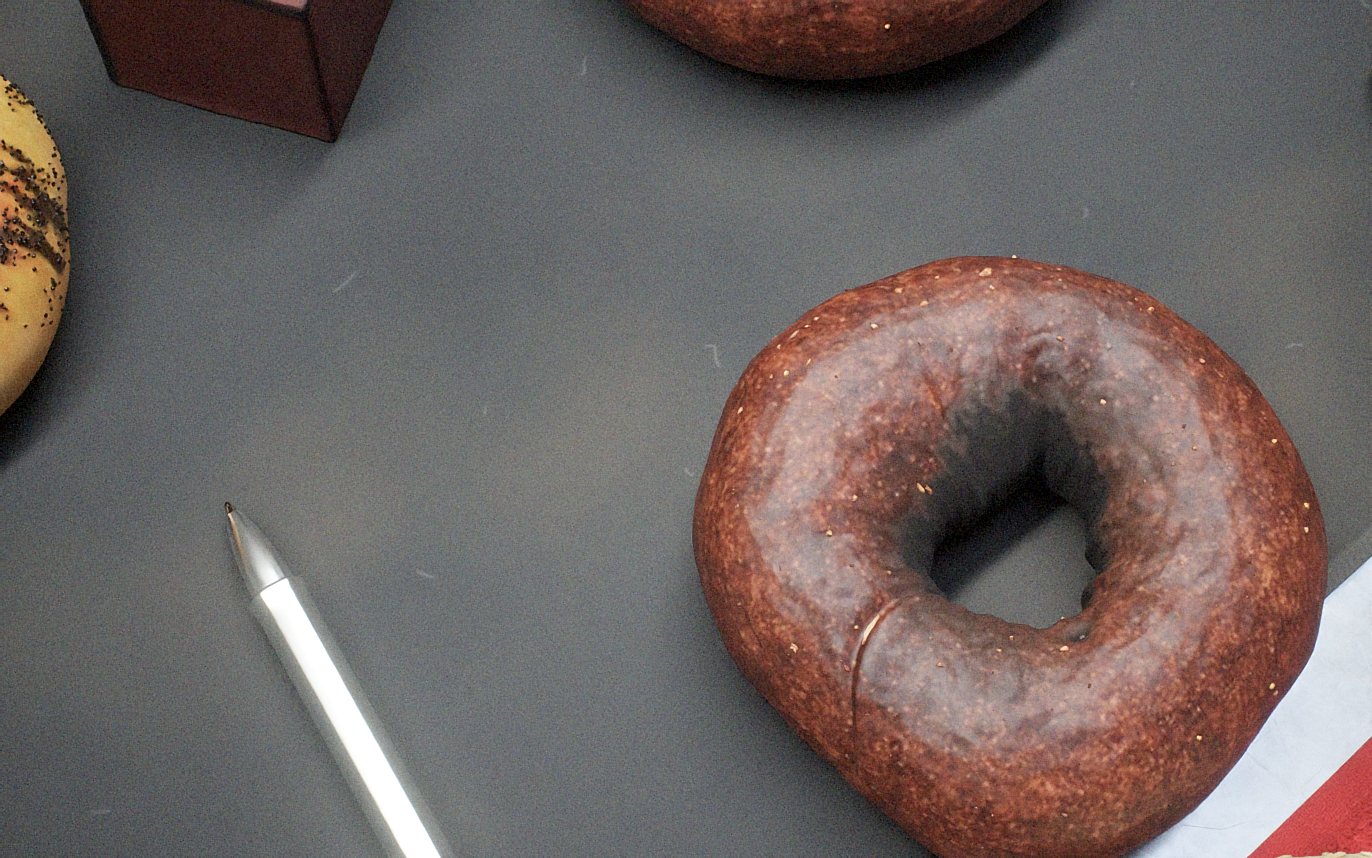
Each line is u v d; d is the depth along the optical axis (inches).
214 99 20.49
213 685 18.85
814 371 18.11
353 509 19.40
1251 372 19.99
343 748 18.24
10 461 19.48
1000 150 20.69
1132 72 20.99
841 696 17.57
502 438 19.64
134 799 18.51
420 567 19.23
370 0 20.43
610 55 20.95
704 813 18.56
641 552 19.31
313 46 19.22
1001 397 18.26
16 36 20.90
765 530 17.74
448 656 18.97
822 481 17.82
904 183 20.56
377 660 18.95
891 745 17.46
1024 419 18.34
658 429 19.70
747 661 18.06
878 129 20.74
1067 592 19.26
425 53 20.92
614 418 19.72
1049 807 17.27
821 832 18.53
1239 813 18.78
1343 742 19.00
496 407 19.74
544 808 18.55
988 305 18.34
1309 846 18.50
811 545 17.70
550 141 20.63
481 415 19.71
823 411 17.99
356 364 19.85
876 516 17.89
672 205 20.44
